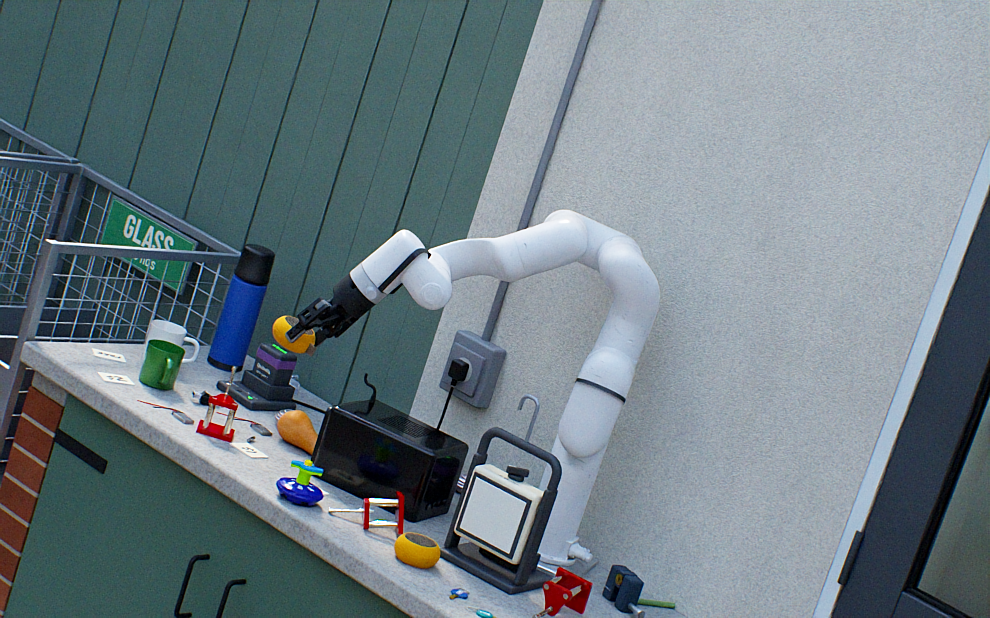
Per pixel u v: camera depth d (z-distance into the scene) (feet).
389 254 14.405
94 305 18.357
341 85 16.791
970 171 13.679
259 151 17.274
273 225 17.181
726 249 14.704
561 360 15.473
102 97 18.366
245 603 14.635
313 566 14.291
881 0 14.078
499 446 15.772
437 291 14.411
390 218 16.465
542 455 14.061
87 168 18.257
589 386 14.373
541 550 14.827
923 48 13.894
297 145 17.057
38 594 15.833
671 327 14.942
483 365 15.693
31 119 18.878
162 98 17.947
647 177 15.093
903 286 13.927
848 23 14.213
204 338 17.567
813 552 14.249
